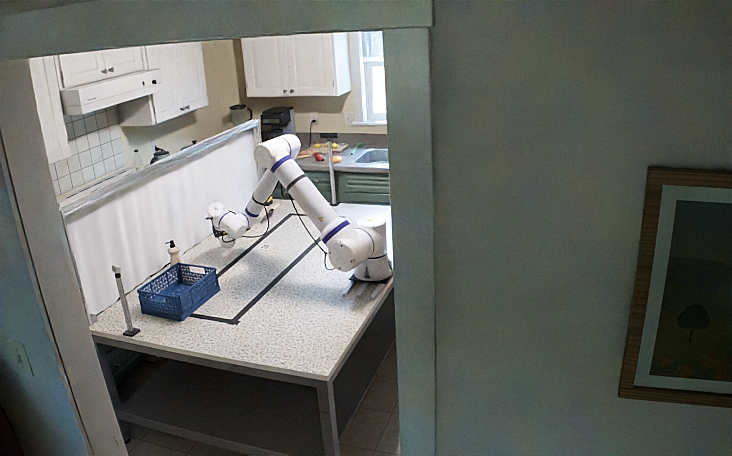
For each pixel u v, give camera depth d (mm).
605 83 847
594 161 893
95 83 3258
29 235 1393
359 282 3005
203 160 3621
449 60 911
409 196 996
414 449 1192
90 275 2759
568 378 1040
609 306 967
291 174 2810
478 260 1015
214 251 3477
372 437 2947
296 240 3569
